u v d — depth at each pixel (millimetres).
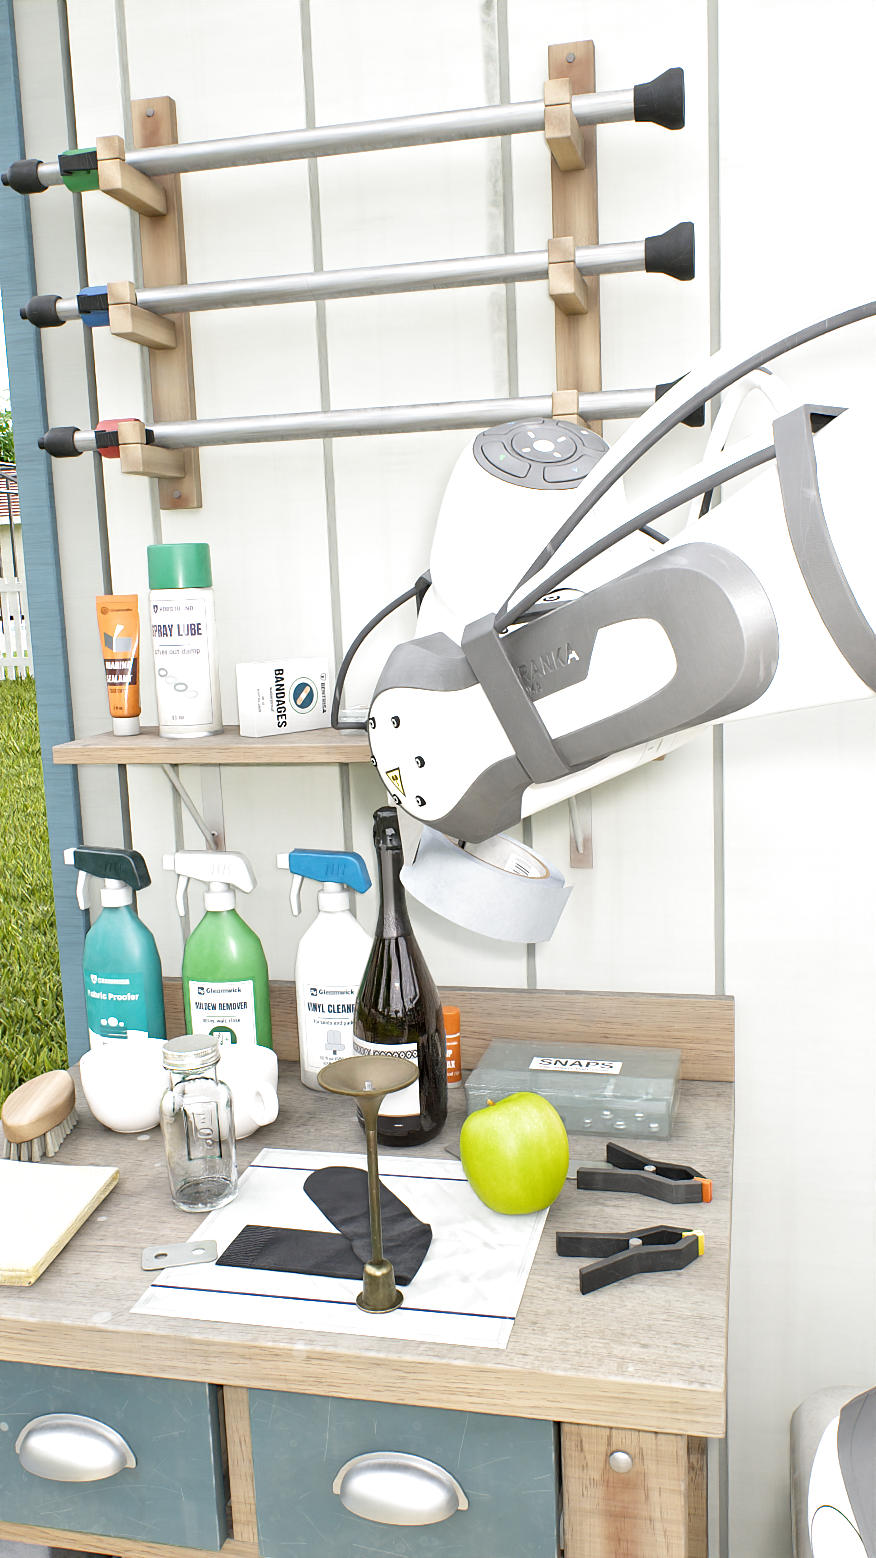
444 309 1364
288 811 1493
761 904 1389
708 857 1394
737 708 468
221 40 1371
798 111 1259
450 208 1346
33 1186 1181
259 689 1356
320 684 1410
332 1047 1393
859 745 1341
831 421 456
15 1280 1041
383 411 1325
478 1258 1054
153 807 1531
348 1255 1063
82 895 1461
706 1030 1386
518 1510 966
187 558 1359
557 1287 1009
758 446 455
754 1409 1483
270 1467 1008
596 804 1412
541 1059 1353
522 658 529
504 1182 1092
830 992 1388
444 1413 967
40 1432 1038
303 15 1358
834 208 1265
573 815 1362
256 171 1385
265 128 1375
